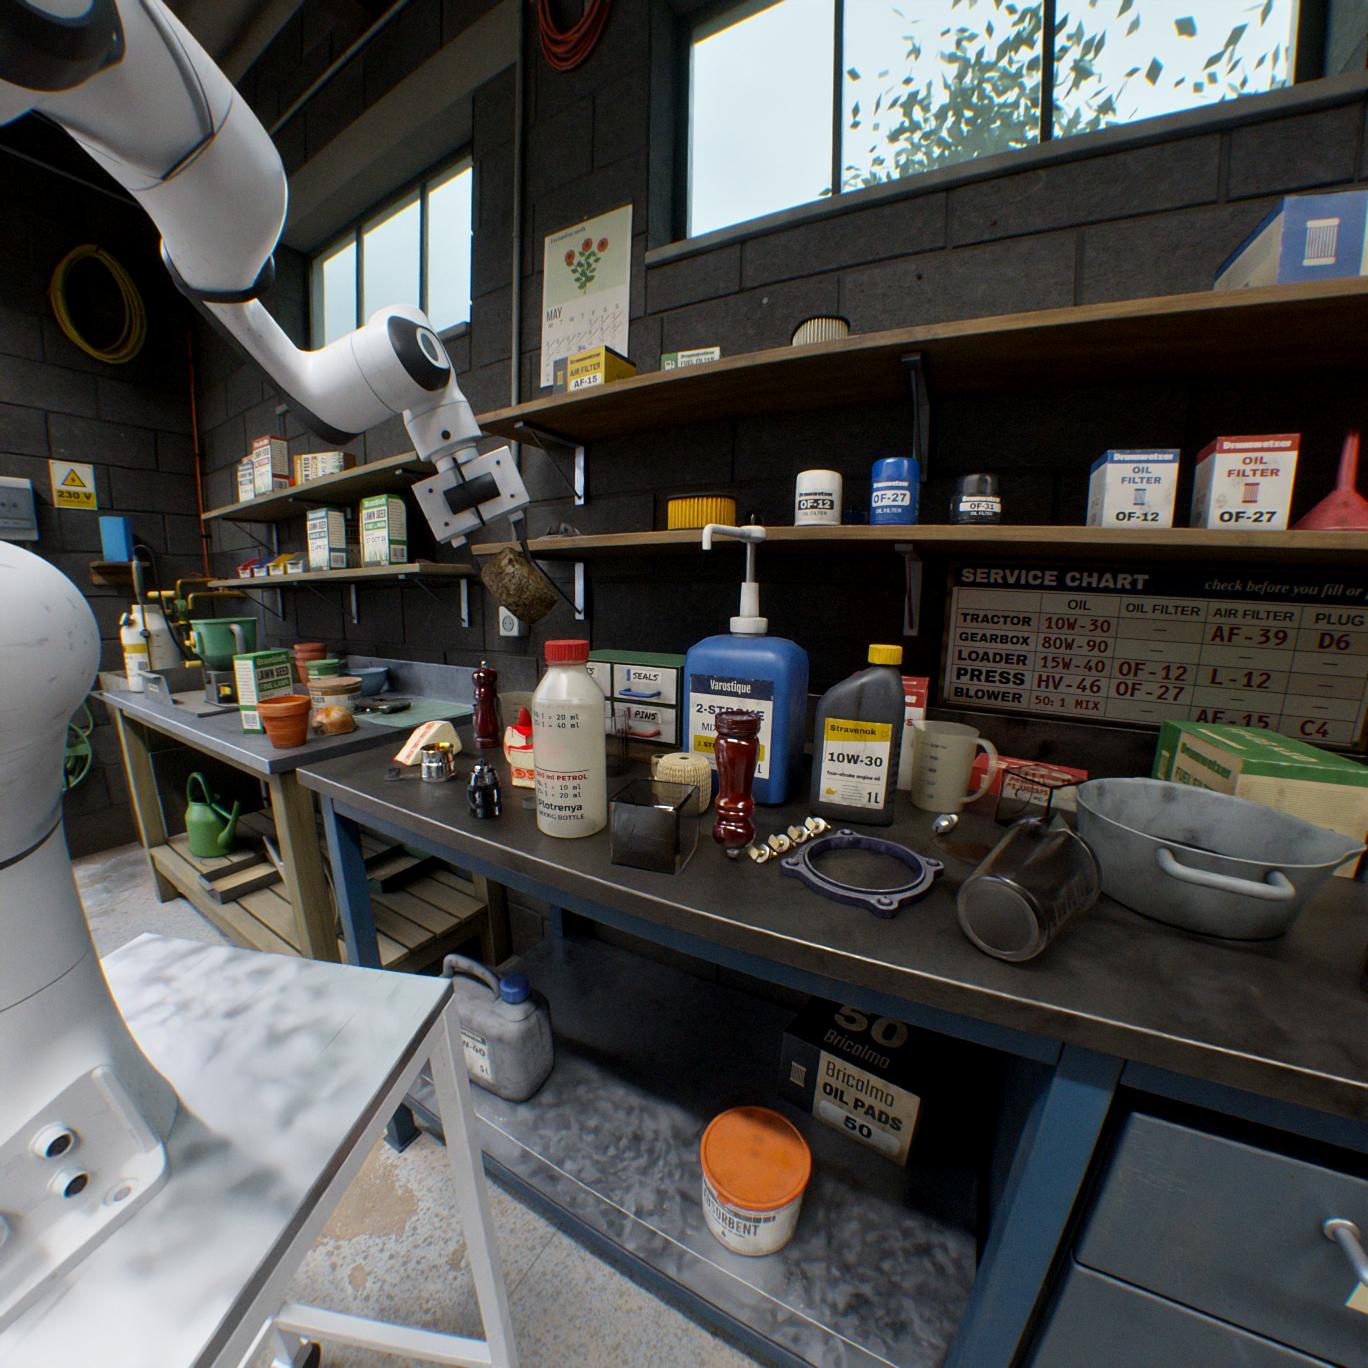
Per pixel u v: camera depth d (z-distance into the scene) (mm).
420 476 1345
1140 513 614
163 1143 289
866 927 475
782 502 1070
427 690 1679
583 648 635
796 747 787
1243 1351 349
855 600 1036
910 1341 594
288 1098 337
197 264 363
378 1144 1045
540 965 1375
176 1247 240
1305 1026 322
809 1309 635
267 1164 290
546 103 1156
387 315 563
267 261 1859
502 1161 839
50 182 1745
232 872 1666
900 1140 831
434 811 718
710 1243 722
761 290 1011
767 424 1054
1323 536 515
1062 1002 366
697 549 1041
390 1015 425
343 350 518
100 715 2174
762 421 1058
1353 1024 320
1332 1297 316
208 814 1760
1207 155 646
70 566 2020
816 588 1069
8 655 184
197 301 396
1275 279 508
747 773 575
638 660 955
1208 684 763
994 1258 440
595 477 1272
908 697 808
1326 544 514
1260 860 503
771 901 521
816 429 1010
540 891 645
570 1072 1038
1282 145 604
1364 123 560
